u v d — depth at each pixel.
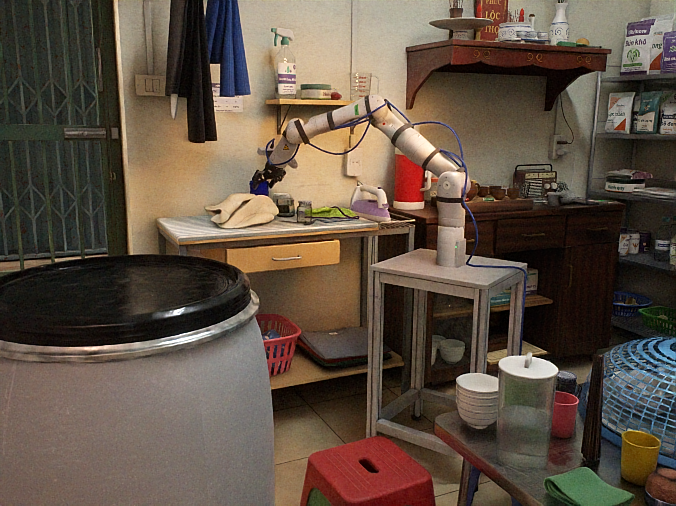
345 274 3.003
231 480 0.962
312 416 2.658
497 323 3.441
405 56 2.923
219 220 2.314
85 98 4.854
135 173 2.510
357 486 1.536
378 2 2.816
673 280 3.502
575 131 3.447
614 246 3.140
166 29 2.460
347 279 3.013
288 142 2.463
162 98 2.500
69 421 0.846
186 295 1.009
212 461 0.931
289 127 2.404
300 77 2.726
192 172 2.604
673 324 3.167
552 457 1.480
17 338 0.860
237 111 2.634
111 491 0.862
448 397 2.531
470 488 1.971
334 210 2.636
